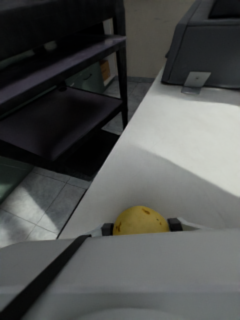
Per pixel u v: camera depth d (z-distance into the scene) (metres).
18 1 0.302
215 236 0.058
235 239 0.054
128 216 0.101
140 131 0.199
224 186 0.141
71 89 0.750
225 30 0.165
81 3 0.244
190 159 0.164
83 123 0.572
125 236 0.069
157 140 0.186
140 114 0.222
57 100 0.697
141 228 0.090
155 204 0.137
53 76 0.251
